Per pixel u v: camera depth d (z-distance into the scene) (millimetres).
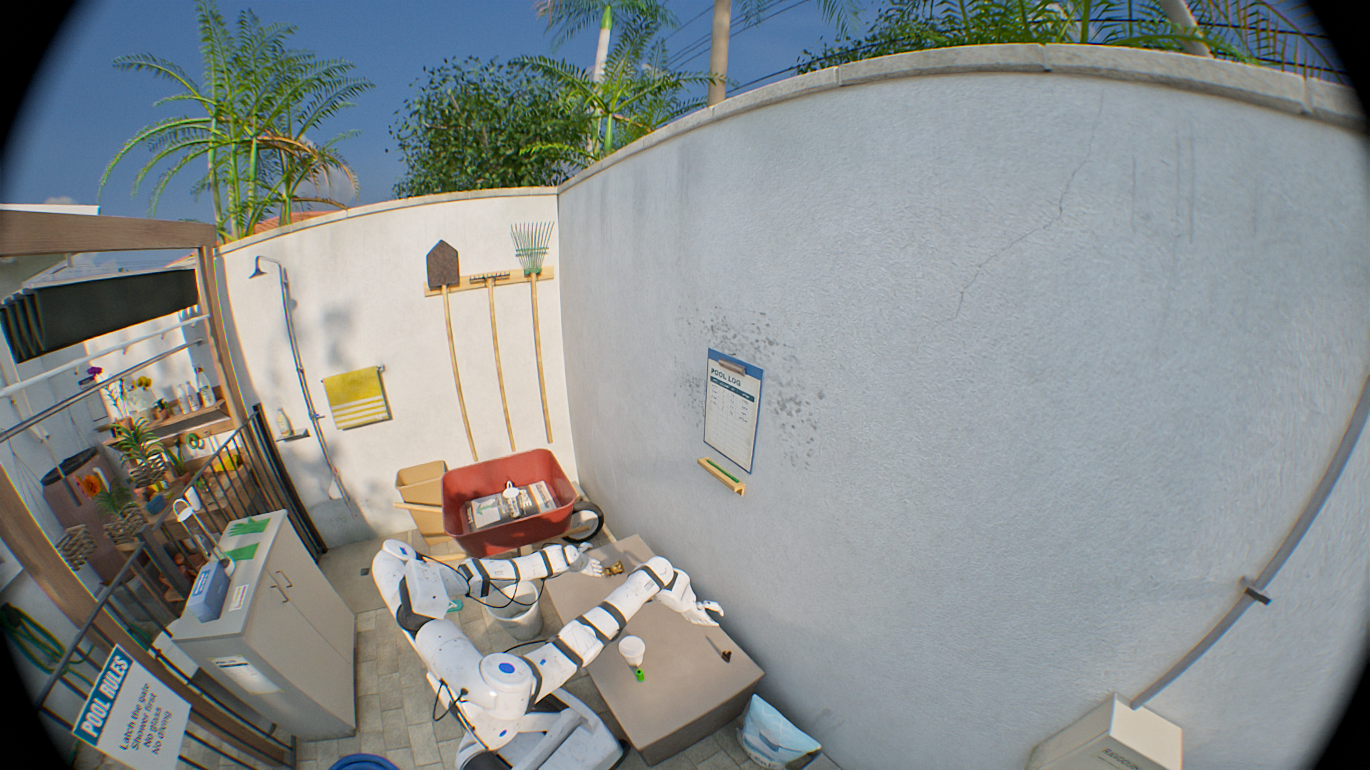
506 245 2001
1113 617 236
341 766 465
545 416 2474
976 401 488
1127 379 254
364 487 1815
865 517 723
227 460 966
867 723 732
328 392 1466
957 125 380
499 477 2131
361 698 851
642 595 833
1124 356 255
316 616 858
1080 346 317
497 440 2383
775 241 791
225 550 556
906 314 574
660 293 1253
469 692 378
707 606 954
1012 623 415
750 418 986
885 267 586
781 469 928
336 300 1425
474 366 2133
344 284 1431
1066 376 344
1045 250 334
